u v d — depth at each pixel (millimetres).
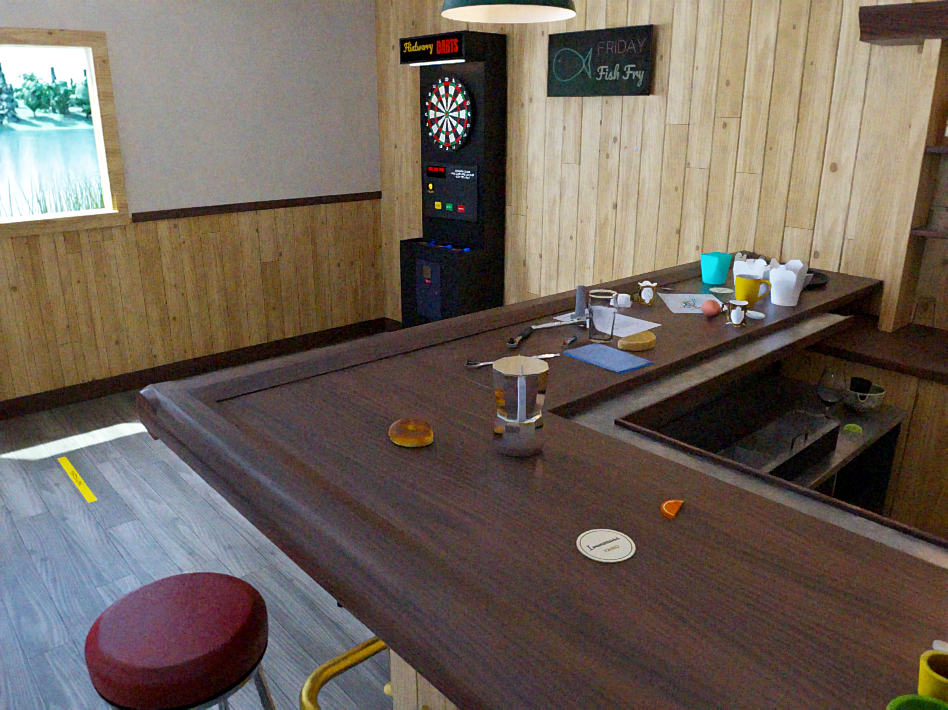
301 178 5185
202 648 1351
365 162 5512
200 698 1318
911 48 2755
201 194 4726
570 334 2251
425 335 2157
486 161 4457
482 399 1737
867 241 3043
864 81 2932
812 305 2609
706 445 2204
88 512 3243
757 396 2589
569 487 1327
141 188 4461
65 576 2782
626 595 1026
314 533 1140
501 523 1210
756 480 1408
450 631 912
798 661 894
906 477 2572
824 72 3043
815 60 3059
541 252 4524
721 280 2924
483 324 2294
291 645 2438
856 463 2631
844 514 1283
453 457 1443
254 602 1491
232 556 2934
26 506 3283
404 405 1699
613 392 1838
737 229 3507
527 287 4679
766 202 3367
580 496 1296
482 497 1292
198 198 4719
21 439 3972
